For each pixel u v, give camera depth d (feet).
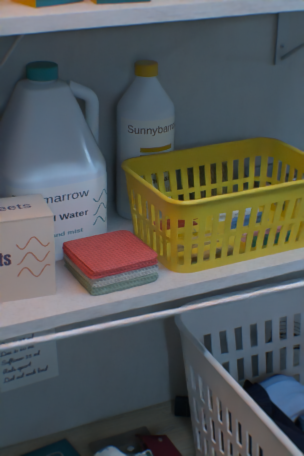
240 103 4.703
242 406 4.007
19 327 3.475
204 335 5.222
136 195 3.986
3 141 3.847
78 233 3.937
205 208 3.725
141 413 5.158
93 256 3.719
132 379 5.101
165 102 4.161
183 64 4.456
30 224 3.503
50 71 3.774
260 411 3.829
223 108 4.667
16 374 4.717
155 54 4.363
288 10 3.474
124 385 5.092
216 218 3.782
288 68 4.757
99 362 4.945
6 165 3.793
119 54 4.275
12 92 3.894
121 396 5.113
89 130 3.894
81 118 3.857
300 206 3.986
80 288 3.725
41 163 3.756
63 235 3.903
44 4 3.135
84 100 3.975
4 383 4.704
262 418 3.797
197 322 4.727
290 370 5.102
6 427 4.826
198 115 4.613
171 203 3.675
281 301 4.929
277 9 3.449
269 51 4.660
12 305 3.585
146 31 4.293
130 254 3.739
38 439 4.924
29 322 3.487
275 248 4.042
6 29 2.992
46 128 3.762
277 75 4.742
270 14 4.575
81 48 4.174
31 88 3.762
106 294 3.683
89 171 3.855
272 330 4.962
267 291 1.684
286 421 4.581
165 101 4.163
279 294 4.909
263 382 4.807
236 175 4.875
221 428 4.328
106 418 5.110
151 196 3.835
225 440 4.320
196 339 4.347
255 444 3.981
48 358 4.771
